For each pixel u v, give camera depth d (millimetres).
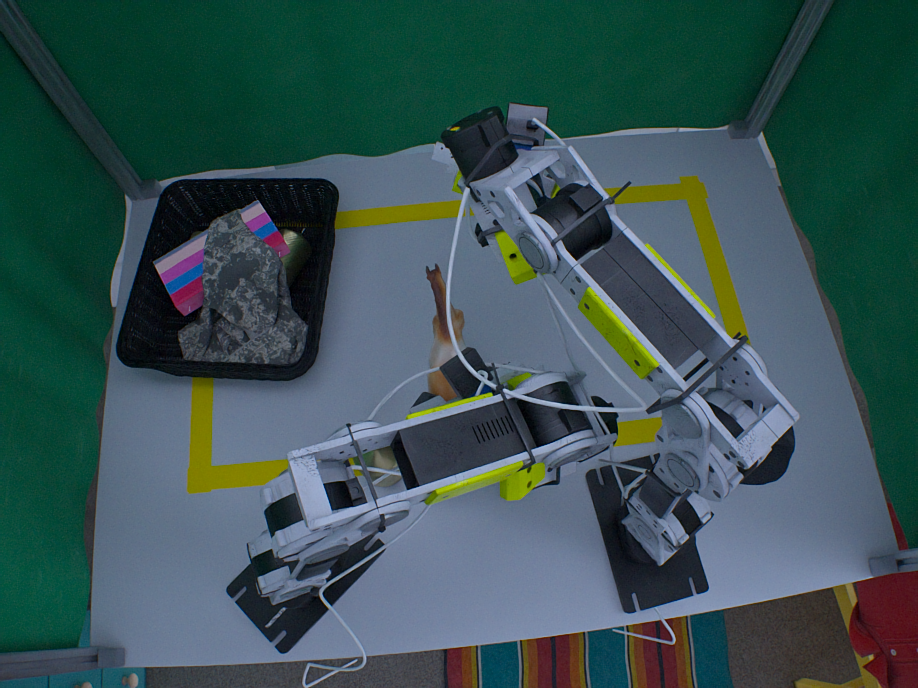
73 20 779
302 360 890
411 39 917
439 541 871
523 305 1015
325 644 818
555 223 500
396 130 1093
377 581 851
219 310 934
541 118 612
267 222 956
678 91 1069
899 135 779
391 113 1050
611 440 583
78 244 949
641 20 912
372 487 474
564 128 1126
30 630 709
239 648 816
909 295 802
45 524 786
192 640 820
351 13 848
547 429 550
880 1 755
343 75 961
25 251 788
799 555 847
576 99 1060
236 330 973
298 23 866
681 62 1005
